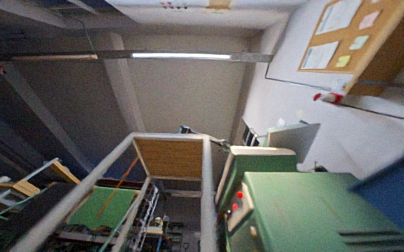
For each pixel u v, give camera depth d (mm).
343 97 708
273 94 1635
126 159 5086
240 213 663
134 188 1927
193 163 793
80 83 3085
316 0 941
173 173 873
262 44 1942
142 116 3731
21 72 2887
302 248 358
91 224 977
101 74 2944
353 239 372
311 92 1021
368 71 513
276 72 1560
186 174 876
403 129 497
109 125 3971
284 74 1396
